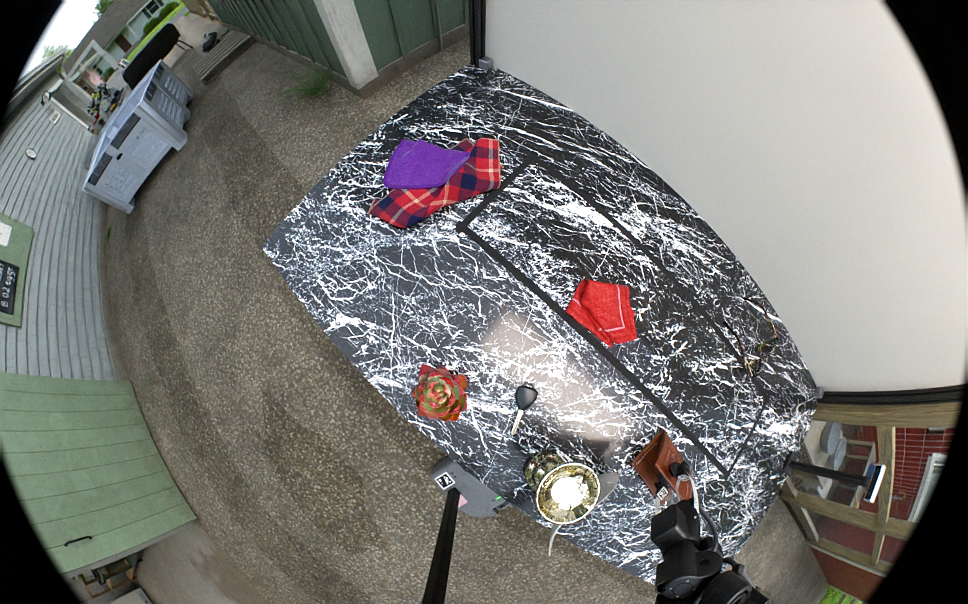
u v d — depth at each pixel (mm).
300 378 1209
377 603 928
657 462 379
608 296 485
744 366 463
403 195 546
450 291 511
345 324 502
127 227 1484
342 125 1507
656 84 380
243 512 1030
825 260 282
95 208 1359
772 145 272
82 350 770
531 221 535
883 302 156
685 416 450
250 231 1377
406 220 517
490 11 467
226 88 1755
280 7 1037
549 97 605
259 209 1405
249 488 1070
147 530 522
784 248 372
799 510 764
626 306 495
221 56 1791
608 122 548
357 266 524
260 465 1107
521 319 499
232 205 1425
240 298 1296
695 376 466
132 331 1262
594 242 525
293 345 1242
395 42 1343
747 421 435
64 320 639
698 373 467
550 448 451
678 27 254
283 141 1510
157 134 1289
